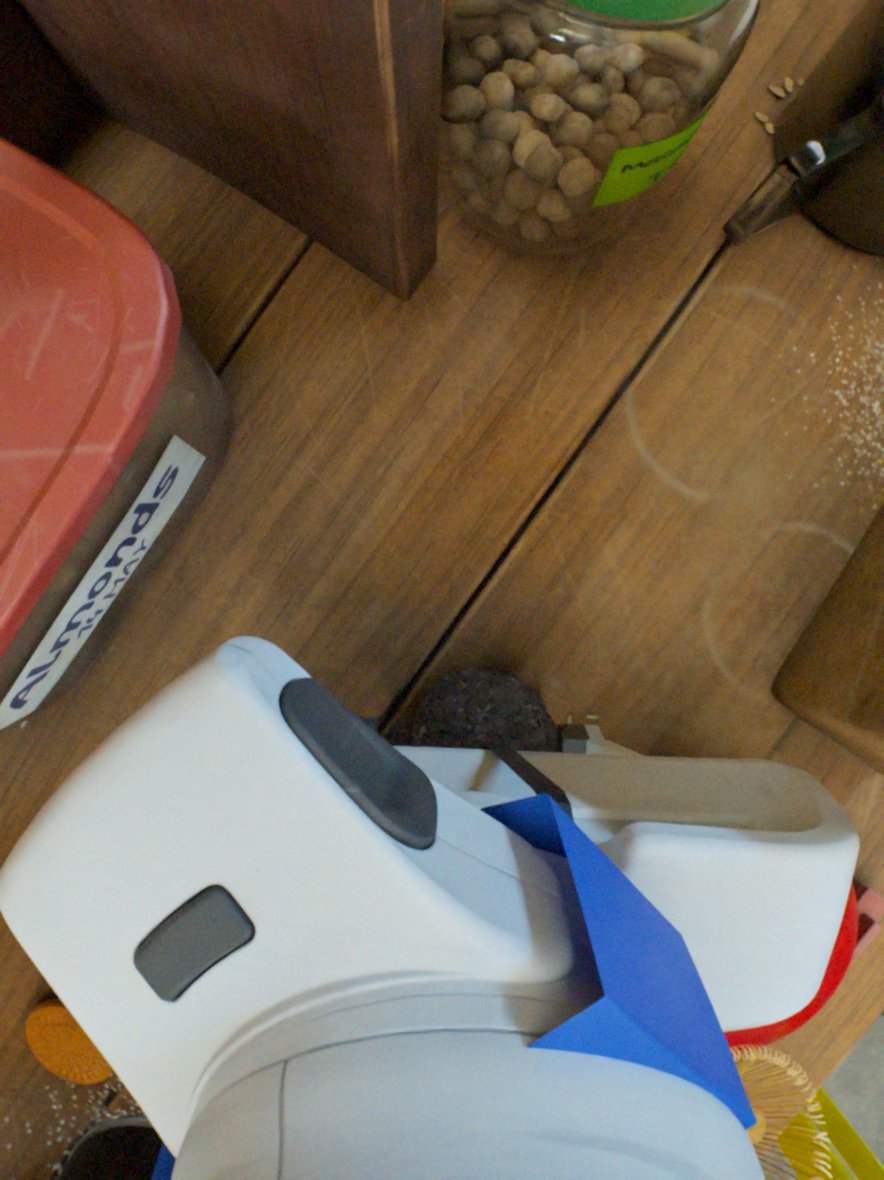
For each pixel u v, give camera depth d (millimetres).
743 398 308
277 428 309
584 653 311
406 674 312
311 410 309
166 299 185
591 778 216
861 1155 844
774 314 307
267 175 265
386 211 230
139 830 110
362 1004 97
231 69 192
